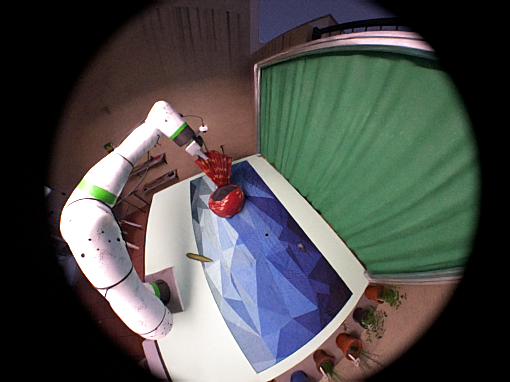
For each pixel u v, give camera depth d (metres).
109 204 0.118
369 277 0.291
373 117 0.187
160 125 0.220
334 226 0.547
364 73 0.134
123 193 0.965
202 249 0.454
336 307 0.248
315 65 0.238
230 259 0.438
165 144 1.125
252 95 1.320
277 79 0.434
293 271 0.403
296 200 0.705
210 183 0.794
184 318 0.194
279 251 0.477
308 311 0.260
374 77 0.118
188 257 0.386
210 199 0.527
